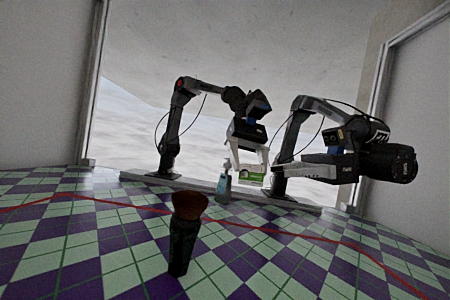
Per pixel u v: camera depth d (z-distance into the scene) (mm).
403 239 481
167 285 191
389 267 314
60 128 621
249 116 362
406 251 401
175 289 188
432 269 335
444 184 448
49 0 519
